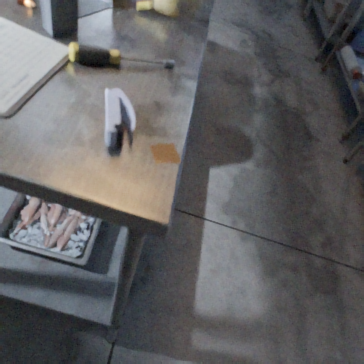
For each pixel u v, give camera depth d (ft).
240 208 5.433
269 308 4.433
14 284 3.017
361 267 5.373
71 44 1.847
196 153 5.979
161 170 1.570
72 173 1.411
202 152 6.043
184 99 1.994
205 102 7.095
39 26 2.045
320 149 7.216
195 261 4.564
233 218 5.254
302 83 9.015
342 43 9.007
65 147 1.491
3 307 3.540
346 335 4.507
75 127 1.588
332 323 4.563
